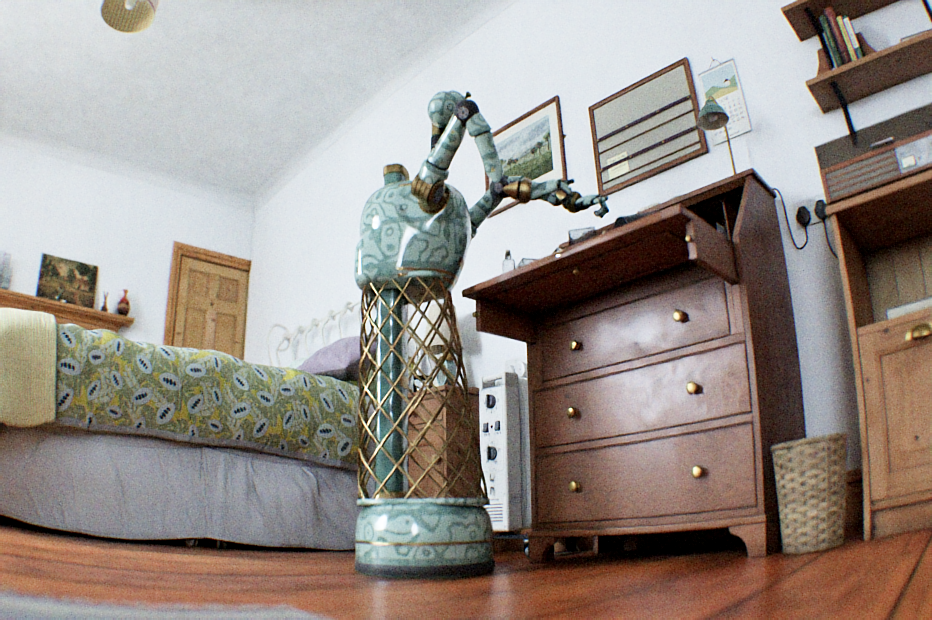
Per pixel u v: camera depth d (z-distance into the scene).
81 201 4.380
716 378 1.560
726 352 1.548
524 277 1.772
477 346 2.996
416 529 1.578
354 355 2.956
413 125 3.725
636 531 1.650
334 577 1.538
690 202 1.953
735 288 1.552
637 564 1.609
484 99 3.247
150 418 2.136
